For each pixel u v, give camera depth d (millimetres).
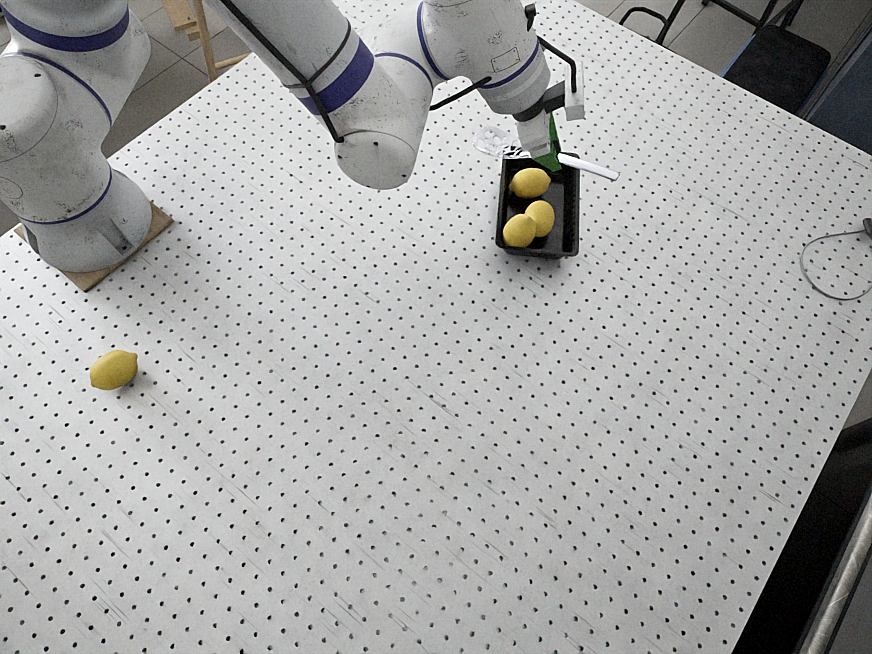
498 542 834
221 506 841
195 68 2419
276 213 1059
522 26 715
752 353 976
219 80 1192
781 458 902
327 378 929
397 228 1055
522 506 857
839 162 1161
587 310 999
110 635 767
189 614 781
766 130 1190
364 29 785
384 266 1021
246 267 1009
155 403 902
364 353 950
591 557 830
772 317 1006
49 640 762
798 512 868
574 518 852
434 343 962
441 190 1095
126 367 881
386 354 950
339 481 862
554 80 1228
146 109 2315
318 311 979
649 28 2626
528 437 901
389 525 838
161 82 2378
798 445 911
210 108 1160
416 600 798
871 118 1800
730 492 877
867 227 1079
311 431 892
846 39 2645
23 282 981
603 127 1177
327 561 815
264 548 819
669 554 836
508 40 710
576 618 803
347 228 1051
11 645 758
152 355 935
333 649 770
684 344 978
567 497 865
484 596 804
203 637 770
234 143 1124
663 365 961
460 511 850
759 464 896
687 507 868
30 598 782
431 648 775
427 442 892
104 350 935
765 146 1172
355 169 723
